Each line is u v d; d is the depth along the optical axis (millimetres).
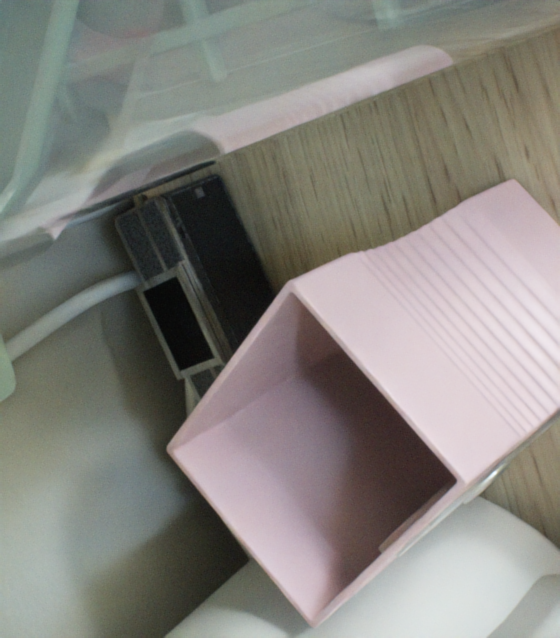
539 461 404
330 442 371
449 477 382
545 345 342
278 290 449
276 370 360
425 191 396
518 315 345
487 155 378
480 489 345
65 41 113
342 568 354
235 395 351
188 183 458
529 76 361
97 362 481
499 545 389
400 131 394
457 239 350
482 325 336
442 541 386
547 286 350
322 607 344
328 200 421
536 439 402
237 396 353
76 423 472
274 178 432
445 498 297
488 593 372
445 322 329
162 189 467
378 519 363
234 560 523
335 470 367
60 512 464
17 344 423
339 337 300
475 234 353
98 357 481
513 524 399
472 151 381
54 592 460
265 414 369
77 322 475
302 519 358
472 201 358
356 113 402
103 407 481
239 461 360
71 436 470
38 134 119
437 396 303
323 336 365
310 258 434
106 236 488
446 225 352
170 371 506
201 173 453
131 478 488
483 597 370
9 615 446
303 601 343
